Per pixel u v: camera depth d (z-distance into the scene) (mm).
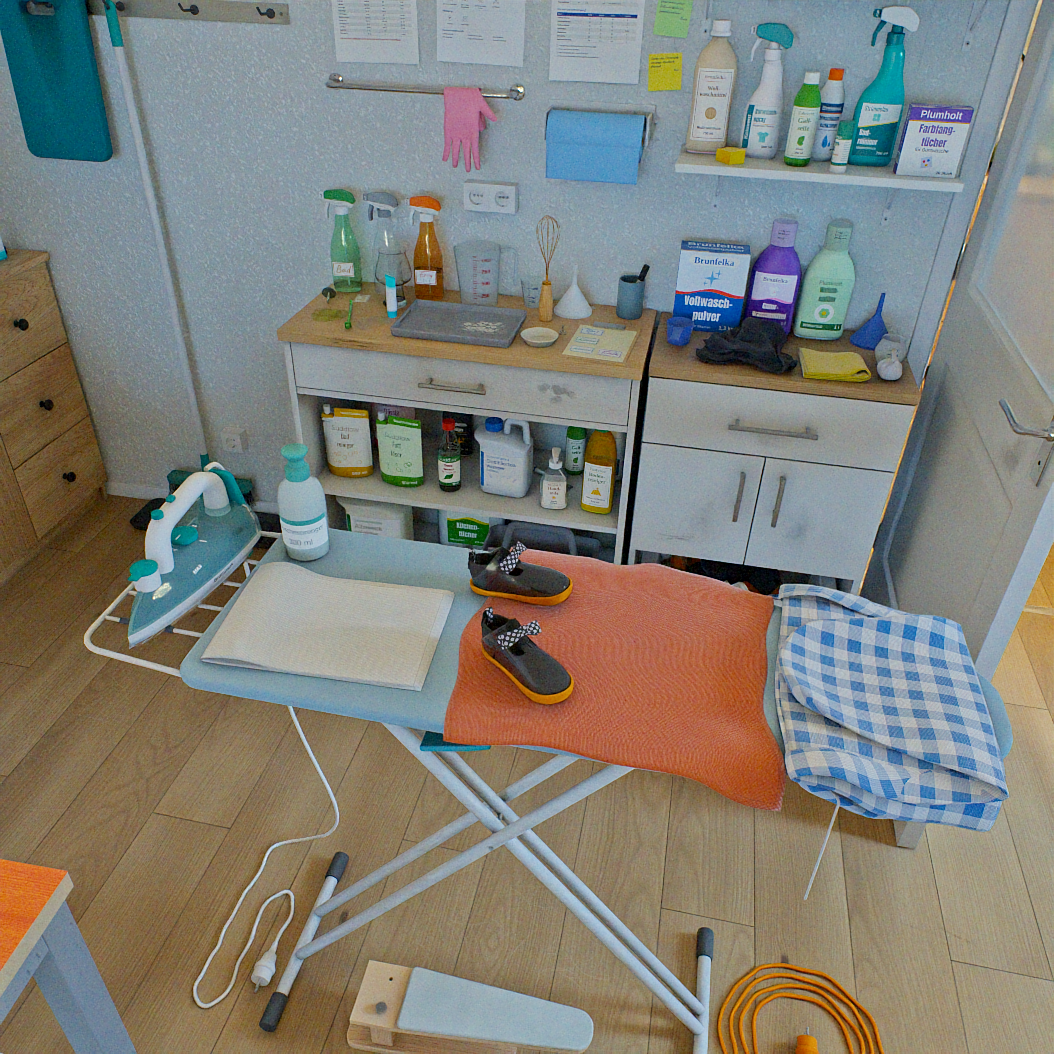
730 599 1259
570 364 2034
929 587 2008
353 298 2336
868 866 1933
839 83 1881
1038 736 2259
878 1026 1650
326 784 1758
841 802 998
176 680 2353
